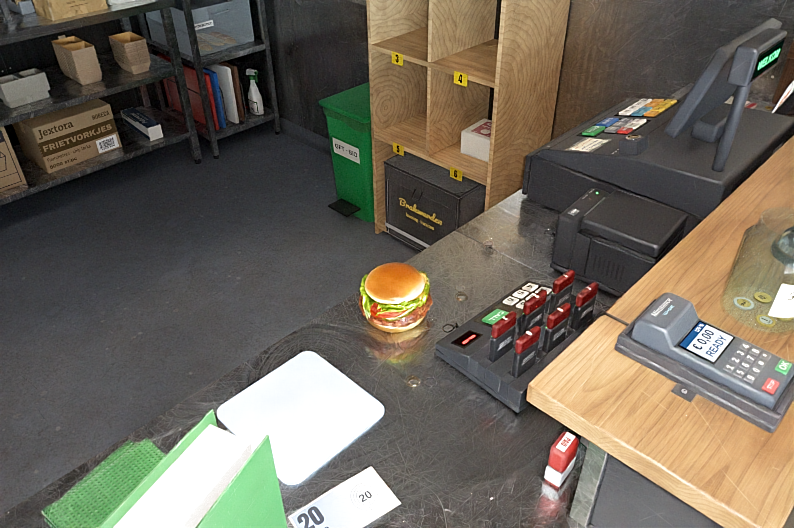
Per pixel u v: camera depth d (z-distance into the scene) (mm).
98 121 3218
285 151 3744
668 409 721
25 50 3279
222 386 1037
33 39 3285
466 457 921
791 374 717
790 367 723
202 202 3286
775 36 1080
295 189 3383
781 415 683
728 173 1189
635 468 688
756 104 1913
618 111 1557
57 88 3108
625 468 744
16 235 3058
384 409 994
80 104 3228
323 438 947
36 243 3001
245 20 3544
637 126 1424
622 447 688
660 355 754
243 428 964
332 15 3184
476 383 1036
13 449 2053
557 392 744
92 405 2198
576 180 1377
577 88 2394
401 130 2747
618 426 703
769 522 609
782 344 803
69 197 3342
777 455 670
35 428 2121
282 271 2803
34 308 2619
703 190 1193
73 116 3117
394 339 1121
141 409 2181
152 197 3333
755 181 1137
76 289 2717
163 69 3307
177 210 3225
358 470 905
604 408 724
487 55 2381
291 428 963
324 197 3312
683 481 648
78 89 3094
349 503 860
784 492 635
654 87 2184
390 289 1097
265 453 568
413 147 2614
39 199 3329
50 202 3303
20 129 3130
